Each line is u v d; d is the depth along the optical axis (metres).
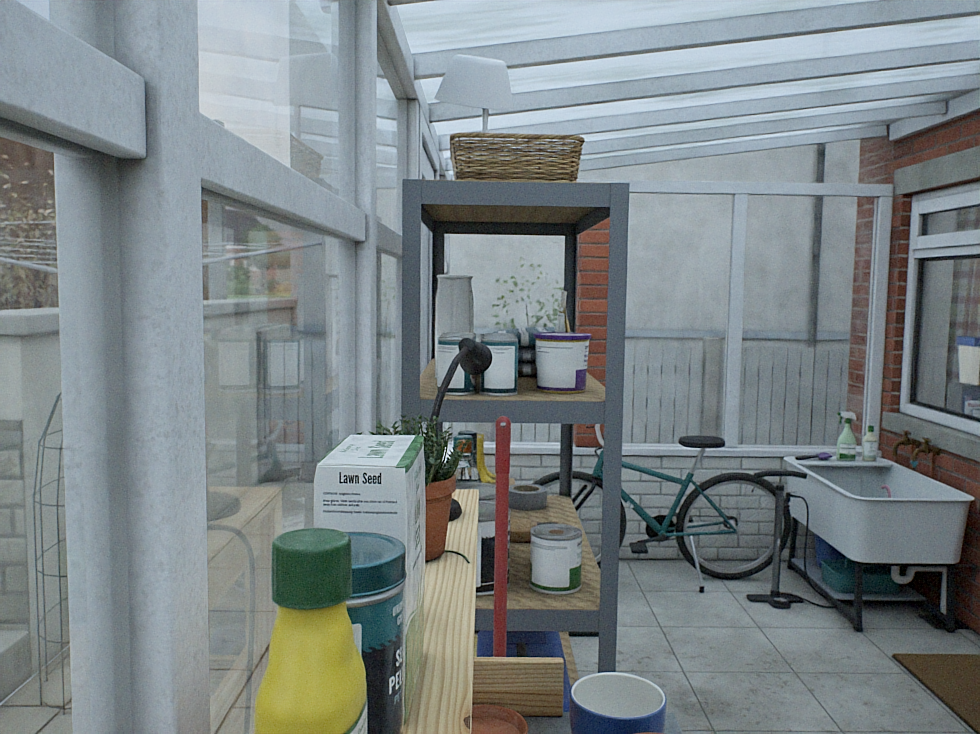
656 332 7.534
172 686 0.556
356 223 1.368
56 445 3.404
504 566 1.484
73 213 0.527
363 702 0.410
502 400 1.593
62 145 0.482
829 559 4.288
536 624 1.633
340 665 0.391
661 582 4.397
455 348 1.633
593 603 1.662
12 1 0.373
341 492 0.570
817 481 4.142
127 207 0.527
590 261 4.592
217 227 6.281
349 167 1.464
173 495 0.548
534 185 1.557
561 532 1.742
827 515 4.039
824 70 2.809
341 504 0.571
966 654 3.536
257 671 3.321
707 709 3.073
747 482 4.318
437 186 1.554
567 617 1.633
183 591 0.568
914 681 3.322
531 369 1.981
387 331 7.499
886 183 4.725
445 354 1.640
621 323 1.580
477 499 1.218
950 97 3.977
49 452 3.350
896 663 3.478
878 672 3.392
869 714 3.054
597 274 4.599
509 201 1.559
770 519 4.375
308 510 5.694
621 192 1.558
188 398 0.573
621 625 3.828
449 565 0.928
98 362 0.536
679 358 6.464
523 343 1.963
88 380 0.537
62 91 0.417
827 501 4.030
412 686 0.620
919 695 3.204
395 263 2.425
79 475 0.542
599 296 4.610
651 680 3.294
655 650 3.568
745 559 4.769
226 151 0.681
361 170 1.464
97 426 0.539
